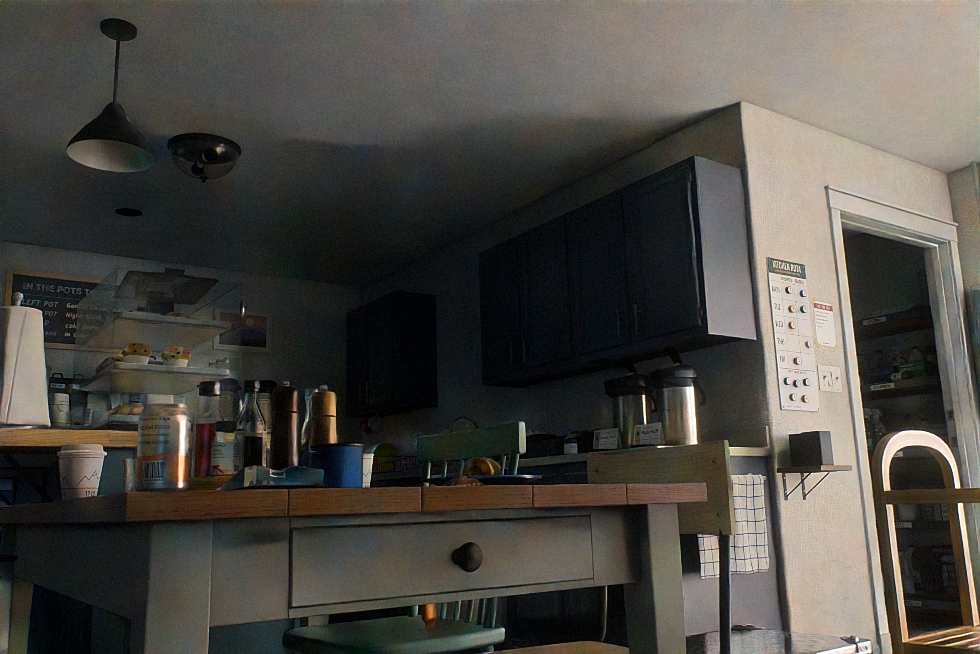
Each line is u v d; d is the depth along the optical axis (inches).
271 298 251.61
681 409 137.50
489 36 127.54
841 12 124.22
